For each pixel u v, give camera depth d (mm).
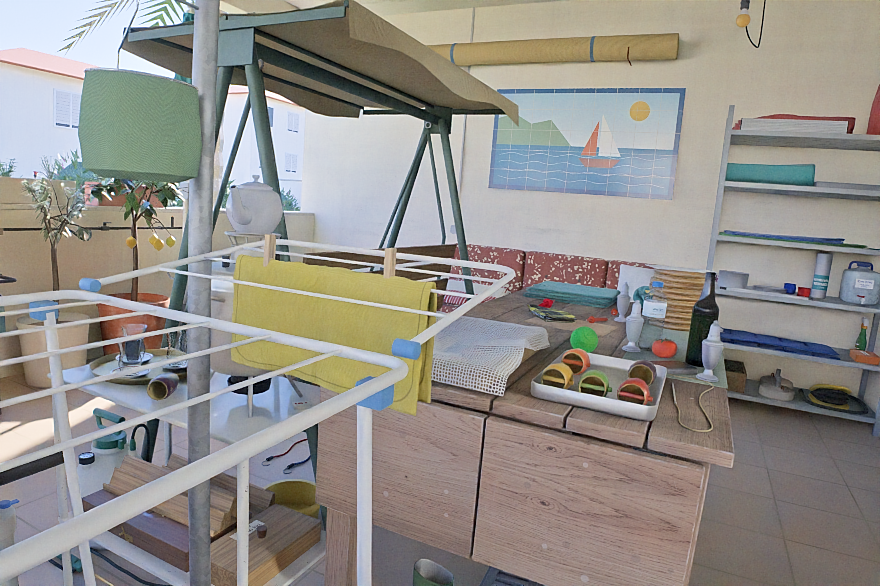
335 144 4938
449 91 2163
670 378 1178
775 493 2279
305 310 829
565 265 4014
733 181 3296
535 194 4202
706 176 3679
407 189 2609
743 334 3505
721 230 3674
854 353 3104
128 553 1278
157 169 810
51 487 1895
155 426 1765
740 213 3613
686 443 830
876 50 3186
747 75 3507
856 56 3235
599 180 3980
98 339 3373
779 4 3382
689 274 1693
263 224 1179
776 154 3485
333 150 4953
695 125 3675
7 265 2843
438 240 4594
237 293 879
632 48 3635
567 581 907
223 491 1368
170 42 1719
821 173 3386
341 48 1646
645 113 3797
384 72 1911
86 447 2216
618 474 853
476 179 4395
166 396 1213
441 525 1002
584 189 4033
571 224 4108
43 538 220
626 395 943
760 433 2966
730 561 1783
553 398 970
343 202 4963
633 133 3846
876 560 1816
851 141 3012
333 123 4924
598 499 871
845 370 3435
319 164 5035
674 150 3742
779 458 2645
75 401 2671
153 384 1240
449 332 1324
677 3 3639
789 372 3578
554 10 3995
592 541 882
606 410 932
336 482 1098
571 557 900
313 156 5055
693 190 3724
